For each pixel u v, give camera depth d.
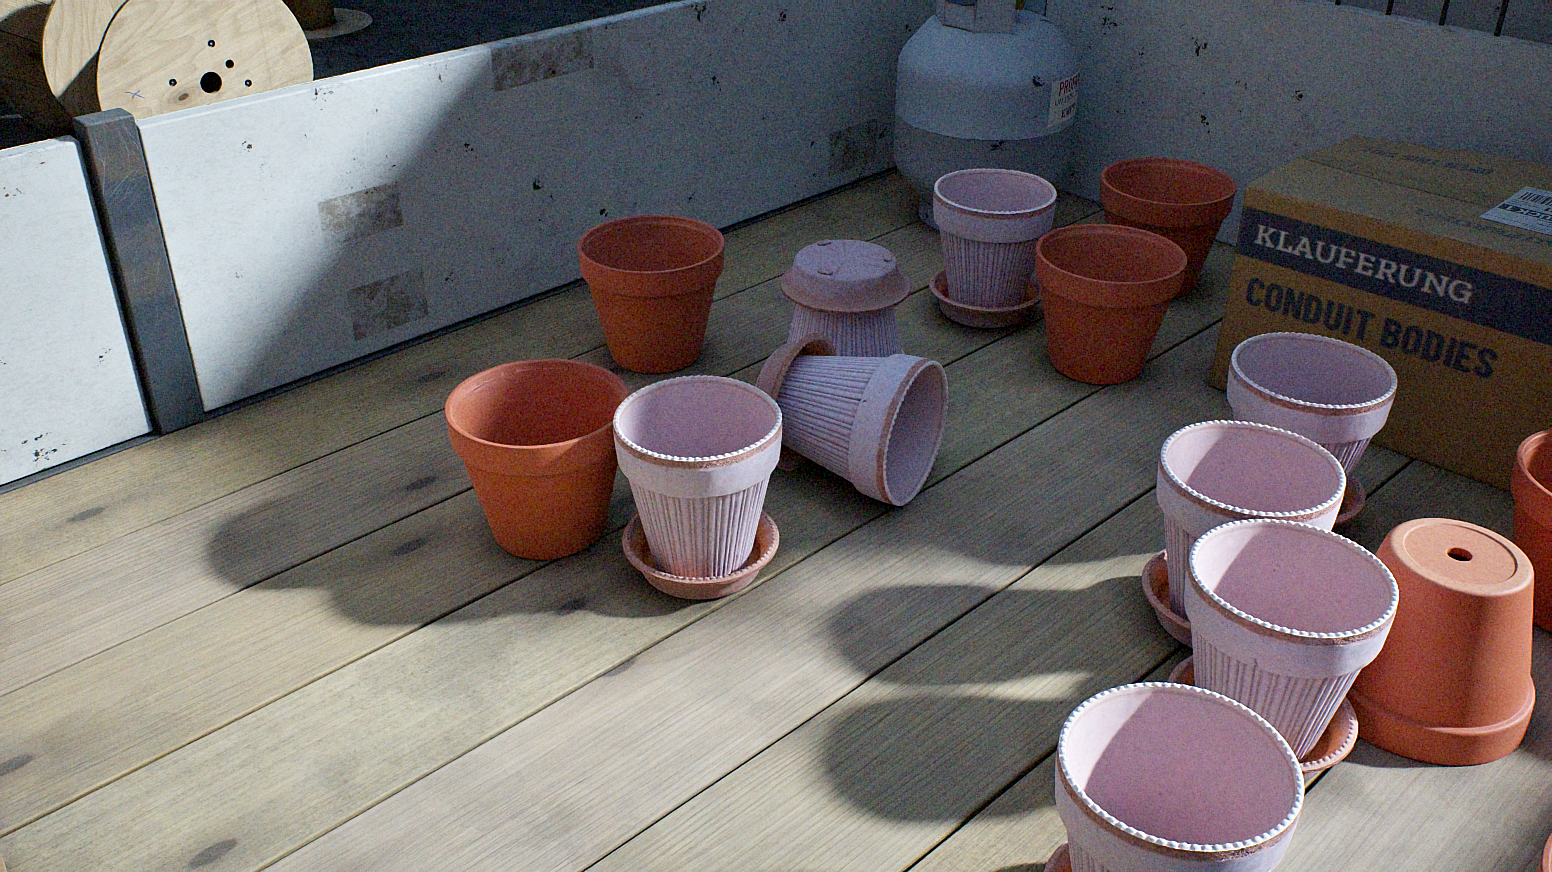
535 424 1.685
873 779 1.321
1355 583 1.307
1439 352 1.743
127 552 1.627
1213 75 2.325
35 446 1.749
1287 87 2.240
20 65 5.050
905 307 2.198
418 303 2.069
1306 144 2.251
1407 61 2.091
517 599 1.555
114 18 4.557
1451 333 1.724
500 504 1.564
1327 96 2.198
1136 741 1.152
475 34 6.822
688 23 2.229
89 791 1.306
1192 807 1.158
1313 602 1.347
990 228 2.022
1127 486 1.760
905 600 1.558
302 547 1.637
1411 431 1.806
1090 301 1.887
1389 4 2.092
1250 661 1.227
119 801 1.293
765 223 2.492
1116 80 2.462
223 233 1.817
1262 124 2.293
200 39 4.773
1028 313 2.182
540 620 1.524
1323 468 1.446
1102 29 2.446
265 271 1.879
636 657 1.472
